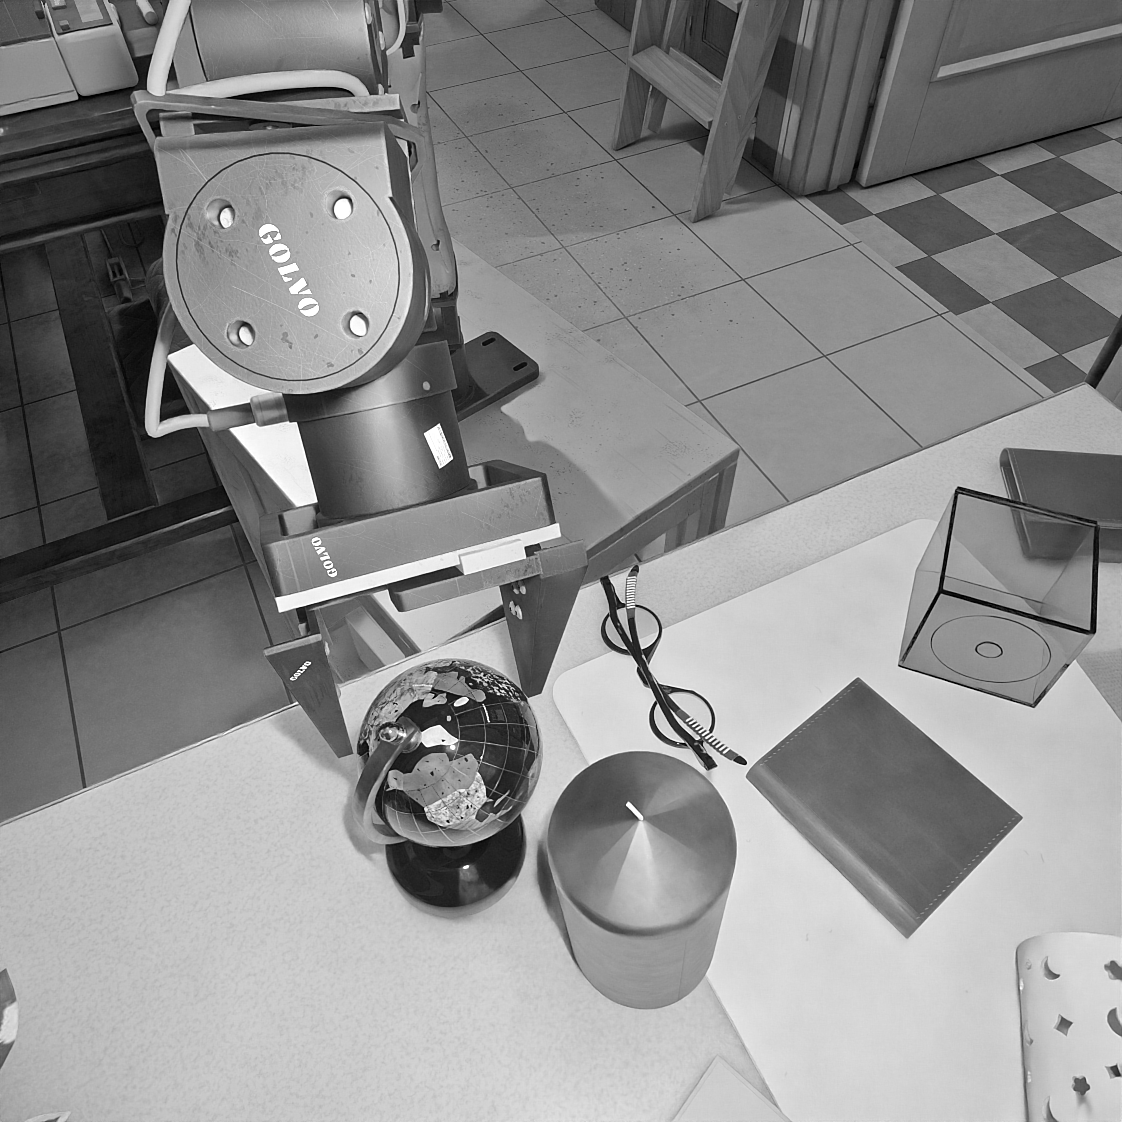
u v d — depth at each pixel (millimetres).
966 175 2286
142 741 1318
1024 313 1925
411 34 495
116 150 930
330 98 251
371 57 268
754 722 500
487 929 436
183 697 1364
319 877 453
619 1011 412
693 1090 388
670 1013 411
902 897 421
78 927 439
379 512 304
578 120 2503
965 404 1747
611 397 809
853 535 588
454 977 422
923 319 1917
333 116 248
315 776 487
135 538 1402
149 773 490
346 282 220
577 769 487
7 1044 329
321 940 433
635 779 332
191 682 1380
